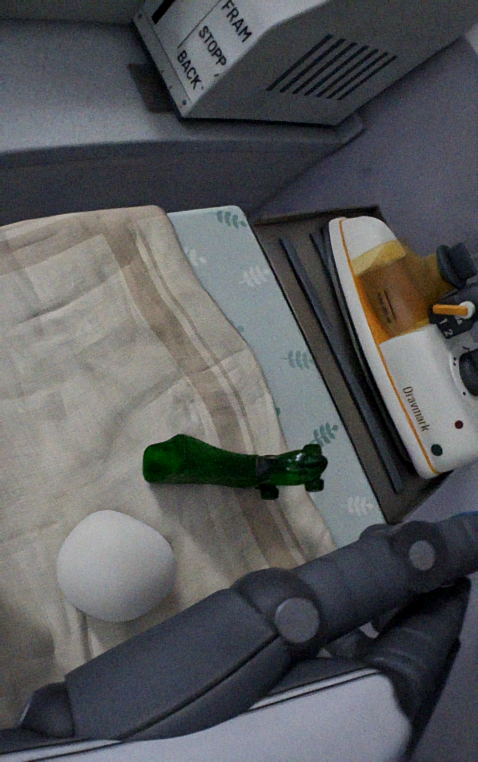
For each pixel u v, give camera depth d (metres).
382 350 0.510
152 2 0.523
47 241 0.355
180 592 0.342
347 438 0.483
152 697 0.112
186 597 0.343
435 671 0.154
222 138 0.597
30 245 0.348
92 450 0.334
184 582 0.346
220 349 0.421
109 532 0.272
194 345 0.407
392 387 0.510
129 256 0.396
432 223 0.718
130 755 0.101
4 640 0.263
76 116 0.480
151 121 0.538
